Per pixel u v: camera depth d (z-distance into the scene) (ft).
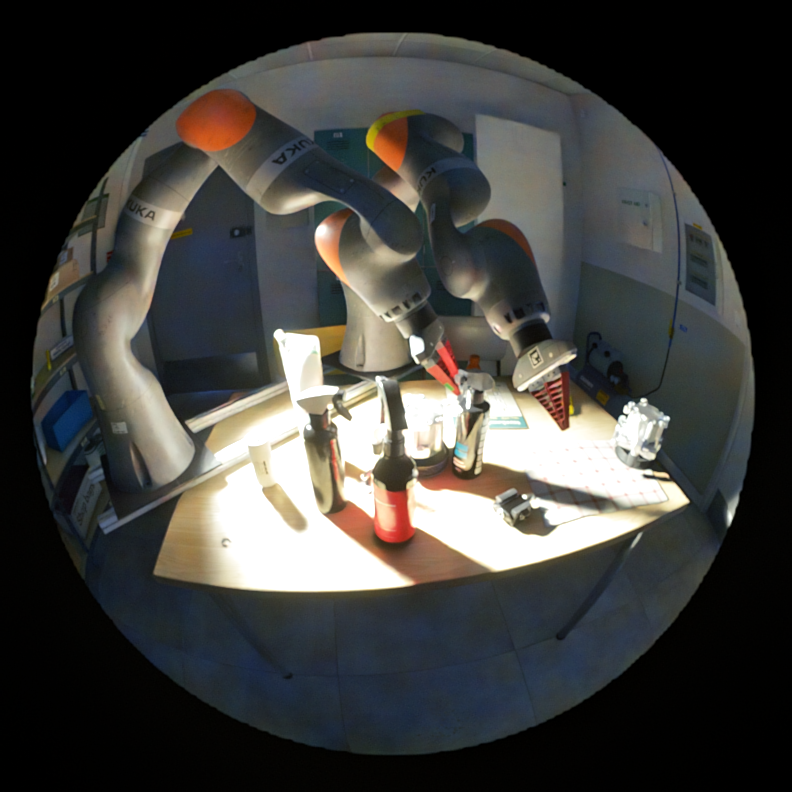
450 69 5.581
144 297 1.813
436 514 2.071
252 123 1.216
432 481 2.341
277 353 4.475
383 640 3.364
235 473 2.379
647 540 4.165
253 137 1.264
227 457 2.396
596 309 8.023
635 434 2.236
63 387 4.514
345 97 5.893
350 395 3.230
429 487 2.289
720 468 3.830
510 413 3.061
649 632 2.540
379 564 1.746
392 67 5.499
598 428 2.821
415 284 1.755
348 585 1.620
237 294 7.822
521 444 2.676
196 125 1.079
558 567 4.118
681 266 4.643
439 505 2.139
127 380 1.740
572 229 7.899
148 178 1.267
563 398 1.555
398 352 3.647
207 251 7.219
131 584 3.413
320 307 6.639
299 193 1.468
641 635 2.587
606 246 7.084
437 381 3.673
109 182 4.499
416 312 1.835
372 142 2.045
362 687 2.764
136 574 3.626
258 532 1.908
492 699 2.484
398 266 1.694
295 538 1.890
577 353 9.180
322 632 3.430
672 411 5.519
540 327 1.622
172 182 1.368
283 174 1.406
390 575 1.681
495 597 3.834
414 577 1.667
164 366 8.323
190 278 7.435
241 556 1.733
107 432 1.802
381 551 1.826
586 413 3.055
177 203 1.484
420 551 1.822
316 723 2.193
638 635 2.623
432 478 2.368
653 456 2.130
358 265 1.664
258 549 1.793
